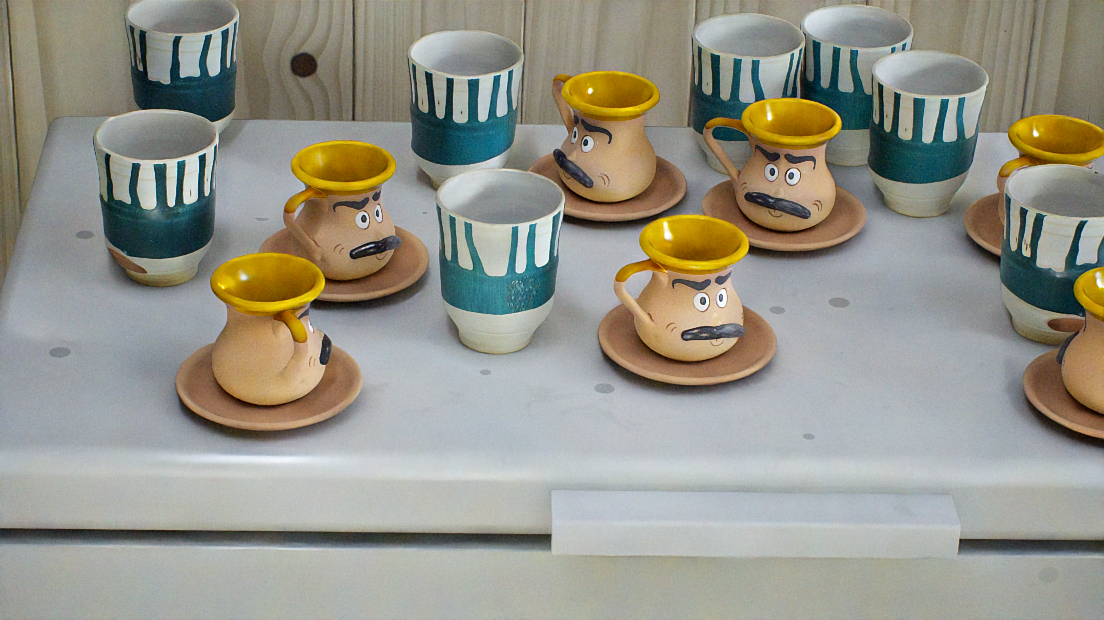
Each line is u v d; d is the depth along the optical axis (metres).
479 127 1.884
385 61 2.180
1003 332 1.779
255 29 2.163
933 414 1.685
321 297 1.763
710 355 1.708
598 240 1.873
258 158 1.966
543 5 2.161
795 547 1.615
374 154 1.797
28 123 2.196
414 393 1.686
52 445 1.620
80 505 1.625
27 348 1.718
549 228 1.687
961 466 1.638
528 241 1.680
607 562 1.662
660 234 1.717
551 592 1.671
